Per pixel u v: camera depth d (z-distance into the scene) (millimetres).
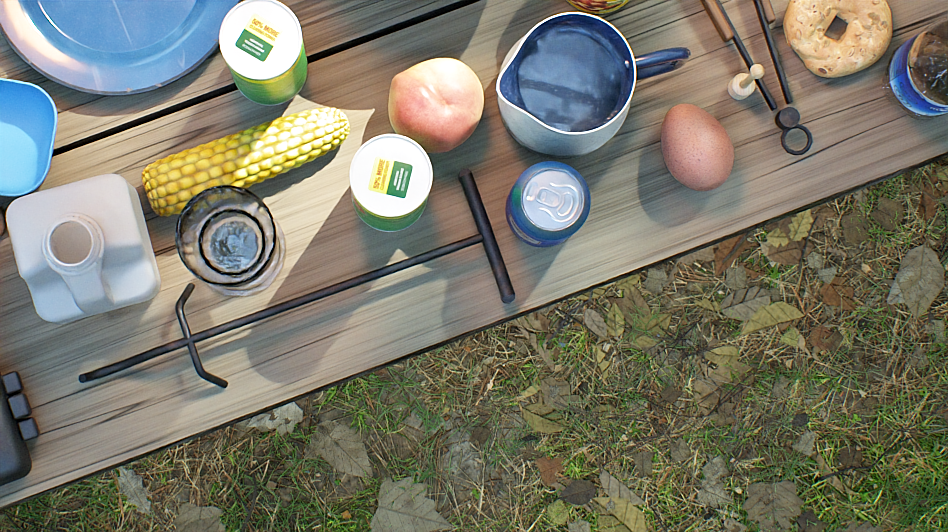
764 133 2144
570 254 2131
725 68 2150
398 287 2126
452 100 2073
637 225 2134
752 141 2143
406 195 1958
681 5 2155
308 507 2875
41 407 2113
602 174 2139
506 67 1991
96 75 2124
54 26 2145
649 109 2145
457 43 2150
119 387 2115
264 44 1970
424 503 2875
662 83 2148
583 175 2138
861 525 2878
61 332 2120
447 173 2138
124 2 2148
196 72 2145
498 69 2148
